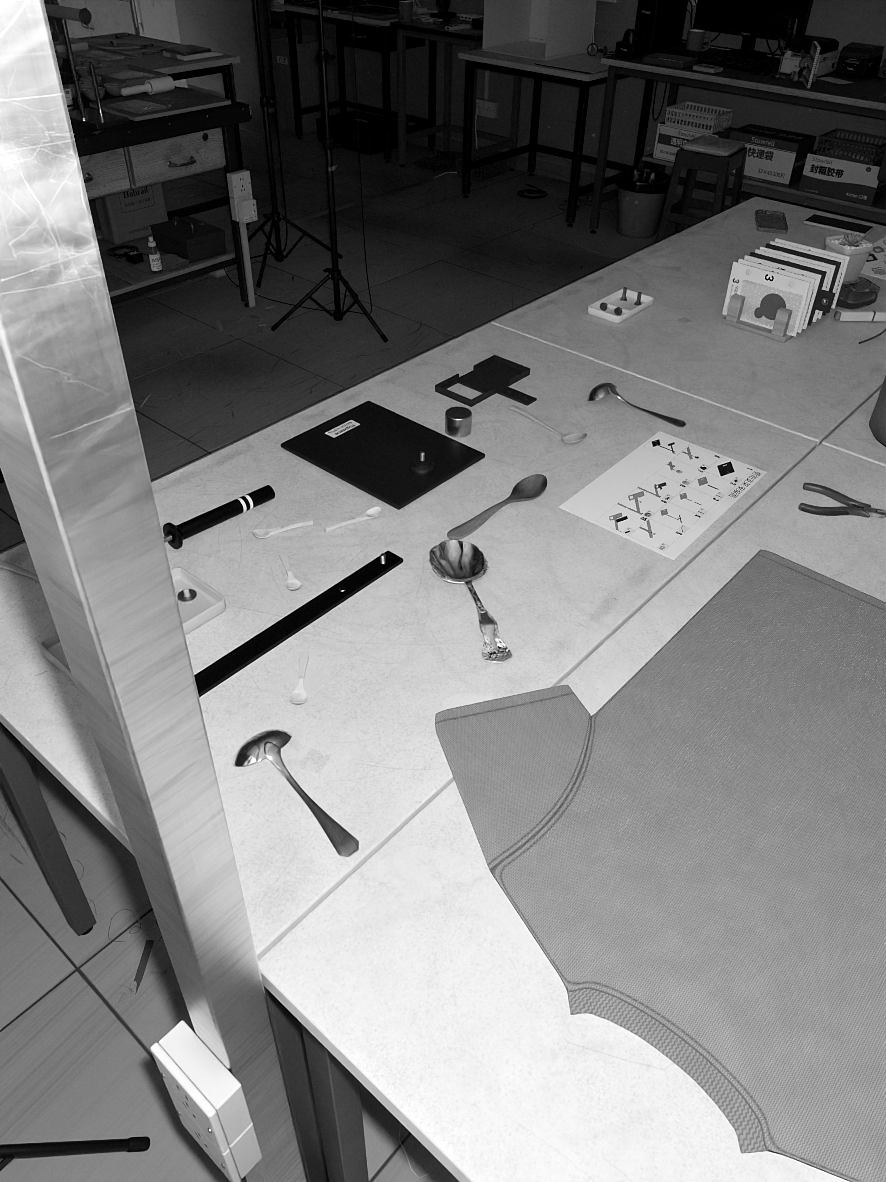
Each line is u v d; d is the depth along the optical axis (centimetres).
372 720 99.0
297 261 417.9
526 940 79.4
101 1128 135.6
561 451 143.9
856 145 392.5
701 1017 74.1
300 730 97.7
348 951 78.3
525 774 93.0
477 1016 74.1
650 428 150.2
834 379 165.4
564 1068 71.1
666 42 422.9
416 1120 68.0
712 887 83.2
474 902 82.1
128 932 160.0
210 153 333.2
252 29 551.5
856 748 96.5
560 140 516.5
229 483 135.0
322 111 605.9
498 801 90.3
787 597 115.9
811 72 356.2
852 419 153.8
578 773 93.2
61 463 39.3
